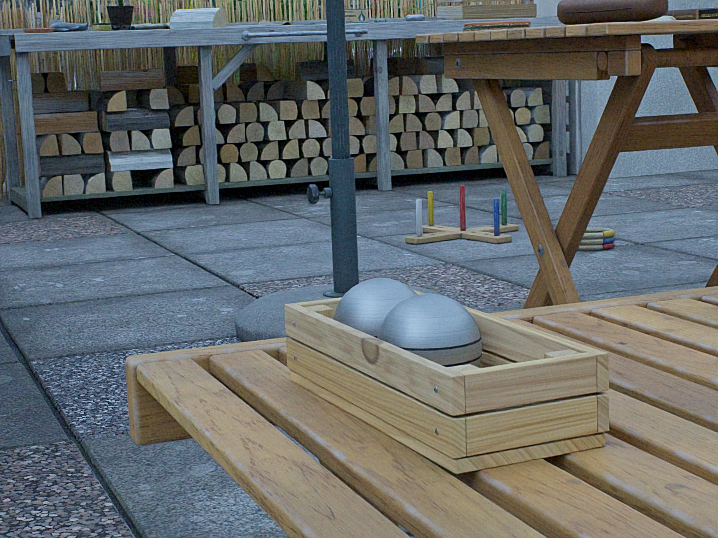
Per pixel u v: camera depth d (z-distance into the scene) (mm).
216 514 1691
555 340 852
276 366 1068
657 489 741
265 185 5953
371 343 868
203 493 1775
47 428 2120
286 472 796
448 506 726
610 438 839
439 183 5731
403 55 6256
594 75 1655
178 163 5295
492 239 3925
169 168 5242
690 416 898
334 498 747
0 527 1673
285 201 5279
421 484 765
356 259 2759
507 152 1942
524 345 887
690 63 1674
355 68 6188
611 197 4967
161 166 5227
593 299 3011
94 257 3965
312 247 3981
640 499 736
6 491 1813
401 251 3835
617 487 757
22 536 1638
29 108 4945
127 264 3798
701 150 5859
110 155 5170
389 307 953
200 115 5285
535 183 1909
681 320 1183
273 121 5405
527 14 5684
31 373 2548
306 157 5582
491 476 775
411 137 5648
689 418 900
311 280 3405
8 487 1830
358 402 898
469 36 1886
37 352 2690
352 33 5264
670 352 1064
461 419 775
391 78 5561
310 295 2782
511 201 4963
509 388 786
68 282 3527
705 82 2108
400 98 5601
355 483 803
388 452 828
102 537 1624
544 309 1246
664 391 947
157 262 3813
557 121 5769
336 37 2681
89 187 5131
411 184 5734
